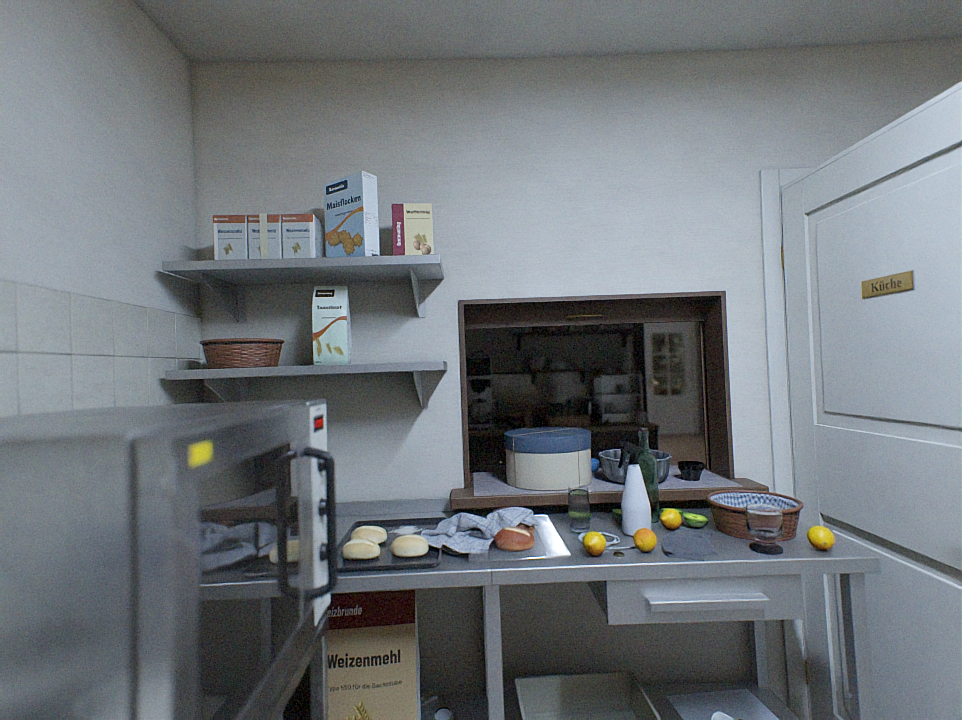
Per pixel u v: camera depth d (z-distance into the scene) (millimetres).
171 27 1810
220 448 752
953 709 1401
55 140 1337
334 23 1802
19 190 1225
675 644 1996
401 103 2016
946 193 1350
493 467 4238
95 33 1504
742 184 2038
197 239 1989
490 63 2026
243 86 2004
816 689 1928
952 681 1397
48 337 1276
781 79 2049
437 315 2002
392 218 1846
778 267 2018
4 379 1158
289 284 1993
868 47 2058
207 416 856
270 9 1730
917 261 1436
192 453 677
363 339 1994
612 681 1821
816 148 2046
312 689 1289
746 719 1765
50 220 1307
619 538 1586
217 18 1768
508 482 2011
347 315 1796
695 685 1947
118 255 1545
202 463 701
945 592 1399
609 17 1822
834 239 1741
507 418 4437
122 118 1595
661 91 2038
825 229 1781
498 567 1404
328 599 1291
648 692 1912
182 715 645
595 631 1991
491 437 4242
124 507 624
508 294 2010
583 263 2018
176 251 1846
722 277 2029
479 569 1395
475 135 2019
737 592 1414
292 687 1065
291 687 1059
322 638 1292
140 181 1664
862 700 1433
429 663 1975
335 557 1125
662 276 2024
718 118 2041
